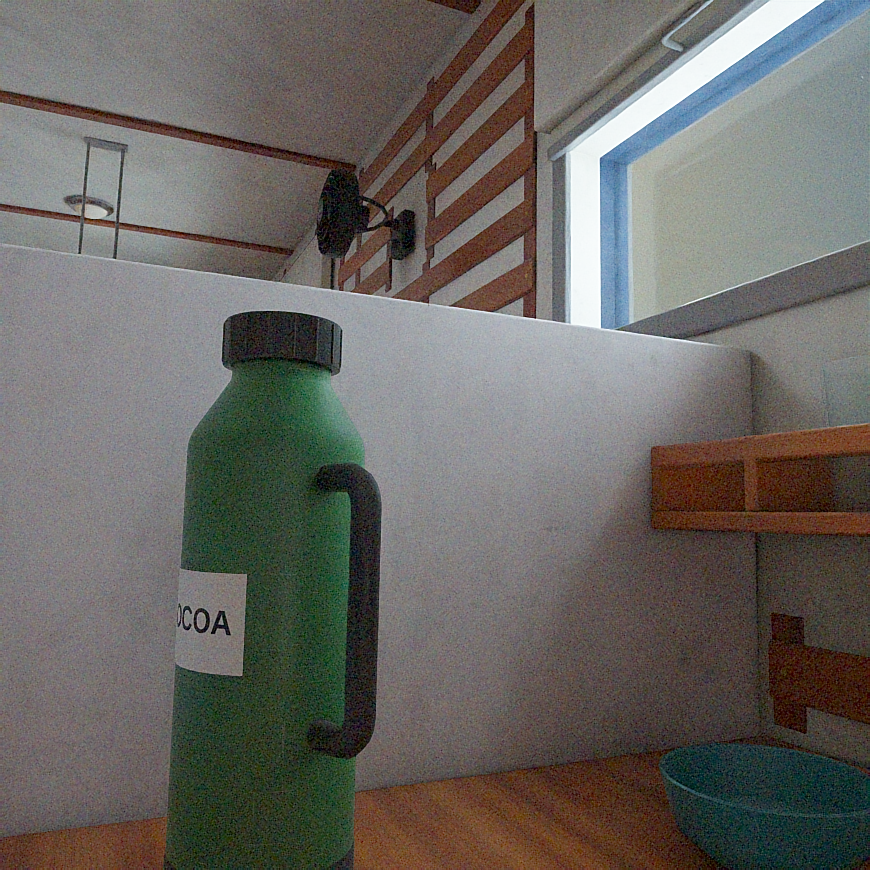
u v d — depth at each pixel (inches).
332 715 14.04
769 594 26.59
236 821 13.12
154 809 18.31
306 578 13.88
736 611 26.45
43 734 17.51
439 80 57.82
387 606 21.25
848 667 23.26
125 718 18.25
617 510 24.78
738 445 21.70
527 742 22.62
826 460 22.26
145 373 19.22
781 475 21.44
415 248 60.98
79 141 73.93
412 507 21.85
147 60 60.30
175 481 19.26
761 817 14.58
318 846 13.60
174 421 19.40
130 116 69.04
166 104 66.89
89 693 17.99
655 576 25.15
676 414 26.20
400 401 22.02
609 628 24.21
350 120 69.14
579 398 24.60
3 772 17.10
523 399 23.73
